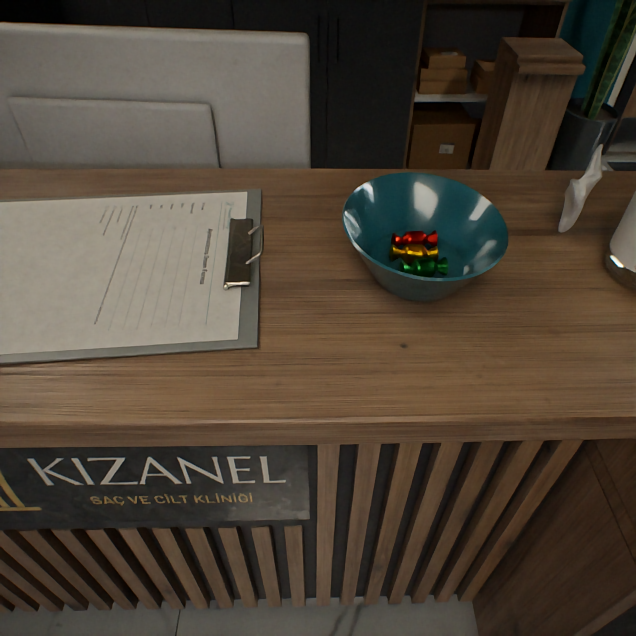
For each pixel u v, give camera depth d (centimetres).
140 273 41.6
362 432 32.8
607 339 37.5
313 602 118.6
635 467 58.2
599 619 66.4
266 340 36.8
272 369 34.9
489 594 107.1
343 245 45.6
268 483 68.9
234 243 43.9
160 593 107.2
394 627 115.0
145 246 44.3
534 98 200.2
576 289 41.7
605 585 64.2
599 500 65.6
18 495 69.6
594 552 66.7
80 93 57.1
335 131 233.5
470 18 240.7
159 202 49.7
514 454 66.1
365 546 91.8
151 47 53.2
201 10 197.3
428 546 92.7
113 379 33.9
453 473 73.4
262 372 34.6
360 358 35.7
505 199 52.0
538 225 48.6
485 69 226.2
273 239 46.0
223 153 61.3
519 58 189.7
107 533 80.5
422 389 33.8
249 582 97.4
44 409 32.1
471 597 108.0
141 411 32.1
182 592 106.2
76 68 55.2
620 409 32.9
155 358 35.4
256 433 32.5
